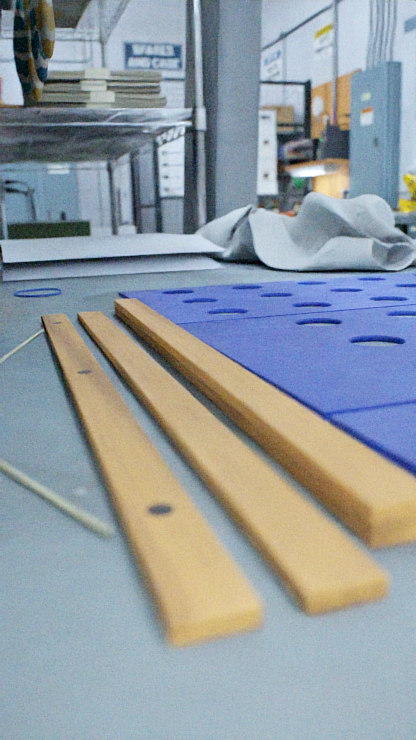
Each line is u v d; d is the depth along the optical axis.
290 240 1.004
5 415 0.284
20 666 0.123
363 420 0.249
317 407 0.268
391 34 4.444
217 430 0.237
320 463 0.188
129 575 0.154
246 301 0.590
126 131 1.575
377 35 4.673
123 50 7.052
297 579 0.140
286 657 0.124
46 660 0.125
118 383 0.332
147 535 0.161
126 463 0.209
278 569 0.149
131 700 0.114
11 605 0.143
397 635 0.129
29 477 0.215
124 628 0.134
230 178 1.332
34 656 0.126
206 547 0.154
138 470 0.203
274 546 0.154
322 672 0.119
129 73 1.297
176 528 0.164
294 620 0.135
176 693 0.115
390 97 4.452
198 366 0.311
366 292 0.628
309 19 5.611
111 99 1.298
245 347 0.390
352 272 0.870
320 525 0.163
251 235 0.993
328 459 0.190
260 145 5.702
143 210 7.513
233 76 1.291
